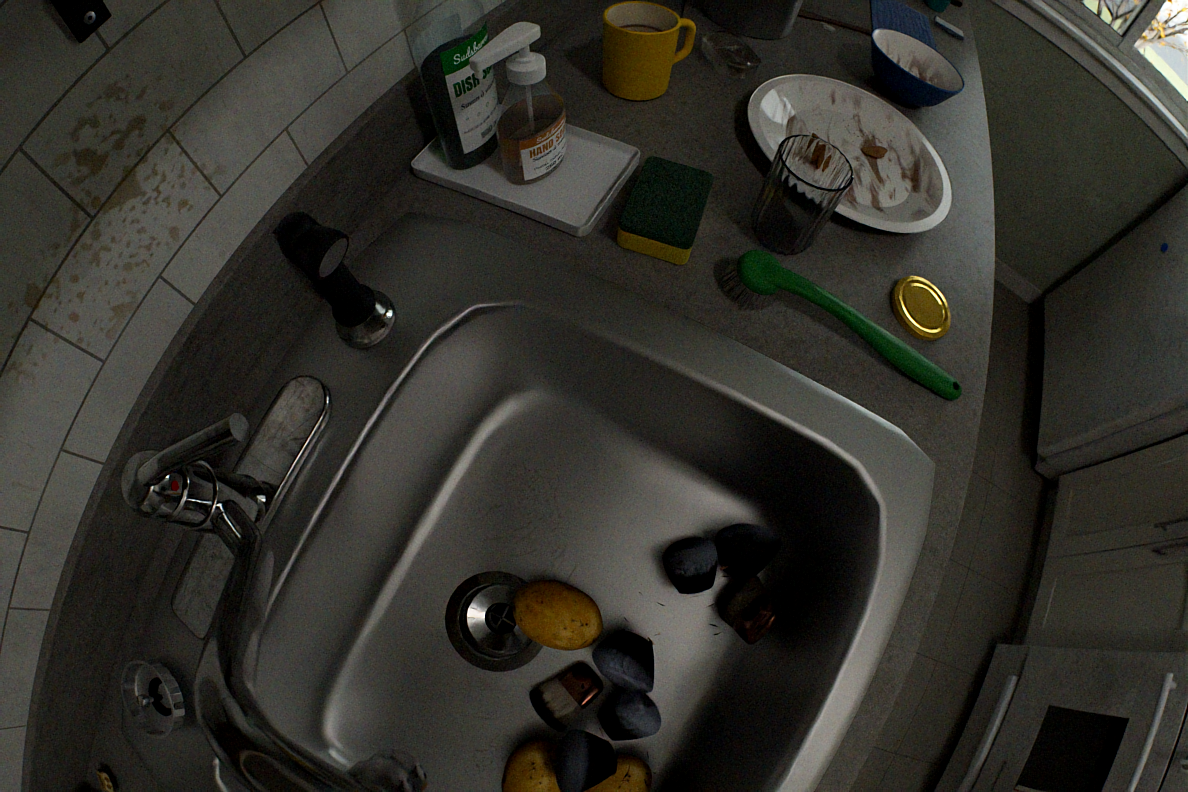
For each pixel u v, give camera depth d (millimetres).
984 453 1310
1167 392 685
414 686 464
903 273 425
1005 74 891
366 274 407
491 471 541
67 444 221
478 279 405
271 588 320
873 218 416
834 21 585
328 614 409
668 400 436
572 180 441
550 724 421
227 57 216
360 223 427
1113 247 1000
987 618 1141
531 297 400
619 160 451
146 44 157
